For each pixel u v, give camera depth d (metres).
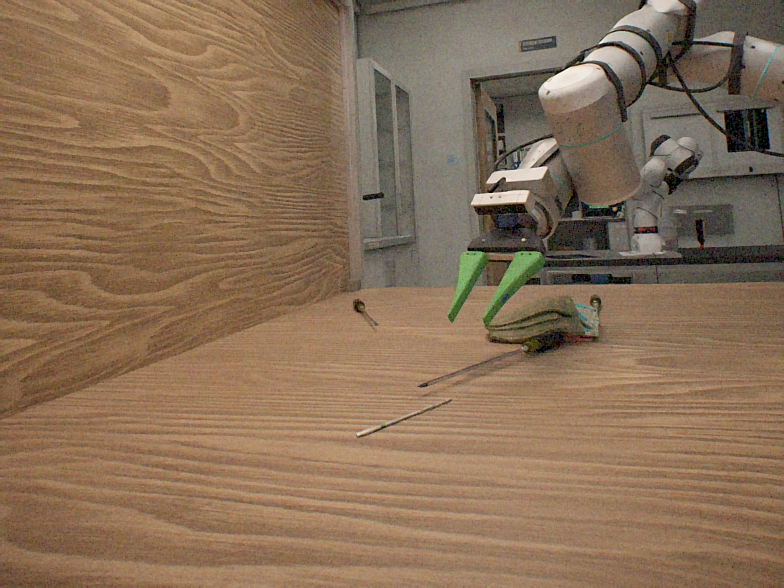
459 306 0.763
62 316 0.784
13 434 0.638
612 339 0.959
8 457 0.573
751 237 3.652
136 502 0.457
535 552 0.362
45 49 0.789
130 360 0.900
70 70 0.828
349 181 1.883
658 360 0.812
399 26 4.419
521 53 4.141
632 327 1.052
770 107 3.611
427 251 4.224
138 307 0.926
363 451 0.537
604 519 0.397
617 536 0.376
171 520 0.425
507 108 9.288
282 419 0.638
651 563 0.347
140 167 0.953
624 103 0.872
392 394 0.708
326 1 1.832
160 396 0.753
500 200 0.823
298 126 1.554
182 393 0.763
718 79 1.077
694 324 1.053
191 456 0.545
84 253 0.828
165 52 1.037
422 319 1.229
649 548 0.362
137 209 0.939
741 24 3.759
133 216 0.929
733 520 0.392
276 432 0.598
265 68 1.398
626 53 0.918
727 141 3.664
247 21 1.332
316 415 0.645
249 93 1.314
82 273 0.822
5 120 0.723
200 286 1.086
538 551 0.363
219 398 0.731
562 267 2.995
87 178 0.844
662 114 3.766
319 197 1.657
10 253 0.717
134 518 0.432
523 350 0.856
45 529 0.429
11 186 0.725
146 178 0.965
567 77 0.859
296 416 0.646
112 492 0.477
